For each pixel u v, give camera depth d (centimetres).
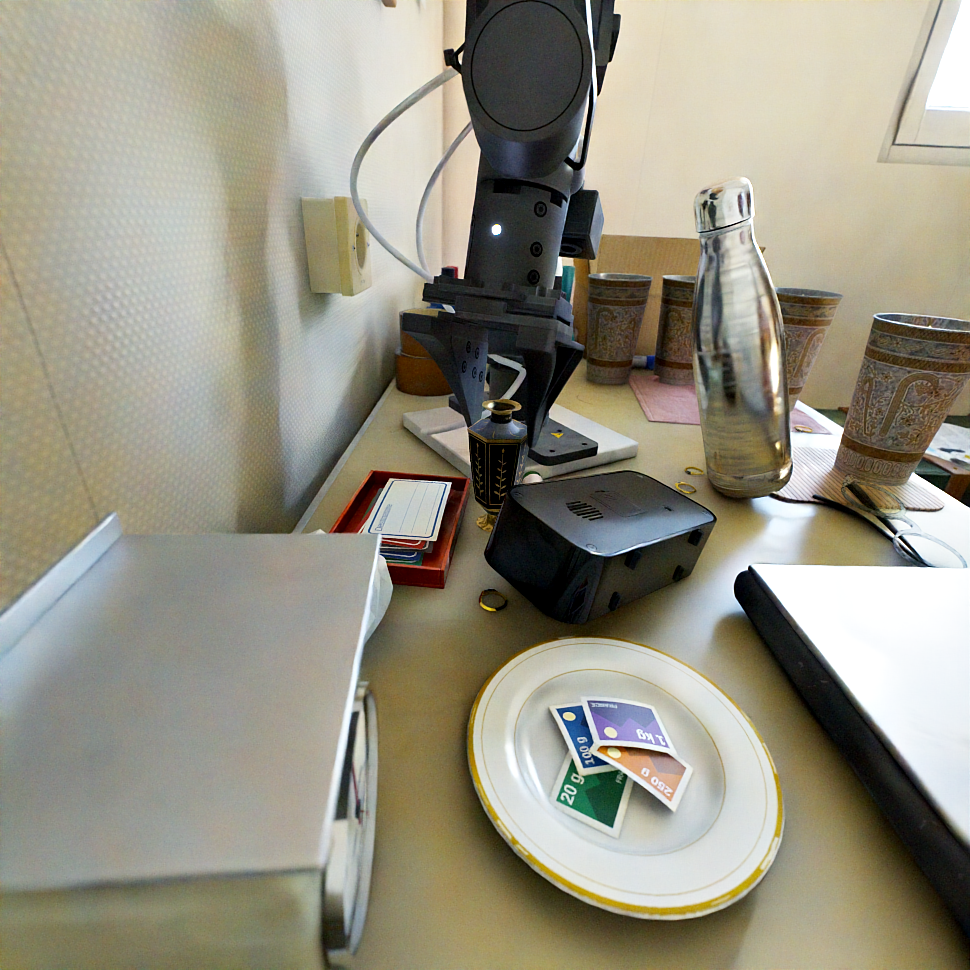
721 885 18.8
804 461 56.6
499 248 30.6
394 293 89.6
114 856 9.3
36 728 11.4
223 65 32.5
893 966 18.2
